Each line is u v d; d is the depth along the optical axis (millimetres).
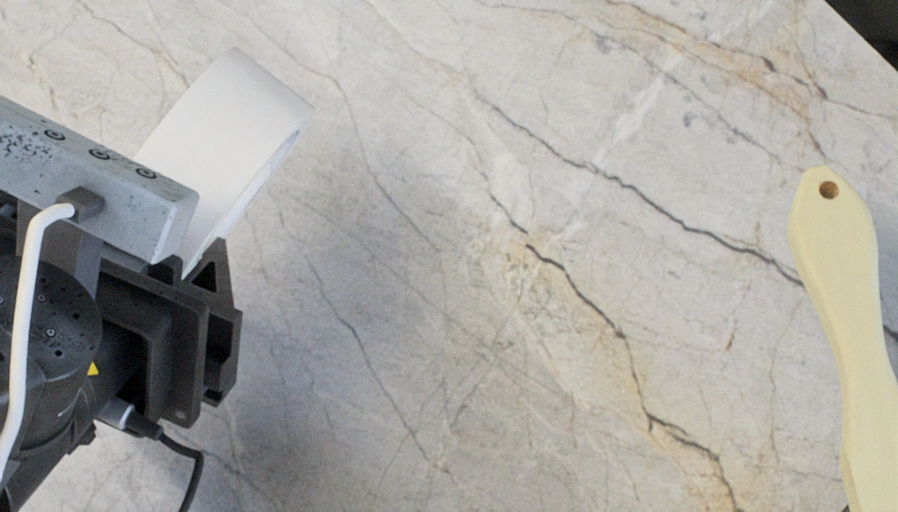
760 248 998
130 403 886
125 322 835
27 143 770
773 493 957
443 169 1013
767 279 992
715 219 1003
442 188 1009
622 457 963
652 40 1035
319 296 991
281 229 1003
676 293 990
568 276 994
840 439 966
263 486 960
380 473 962
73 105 1025
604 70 1030
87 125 1022
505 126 1020
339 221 1004
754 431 967
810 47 1033
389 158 1015
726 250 997
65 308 771
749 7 1041
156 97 1027
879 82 1027
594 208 1005
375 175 1012
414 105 1024
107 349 844
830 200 934
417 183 1010
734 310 987
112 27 1040
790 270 994
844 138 1017
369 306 989
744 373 977
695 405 972
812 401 972
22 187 775
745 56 1032
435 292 991
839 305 917
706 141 1017
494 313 988
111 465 964
